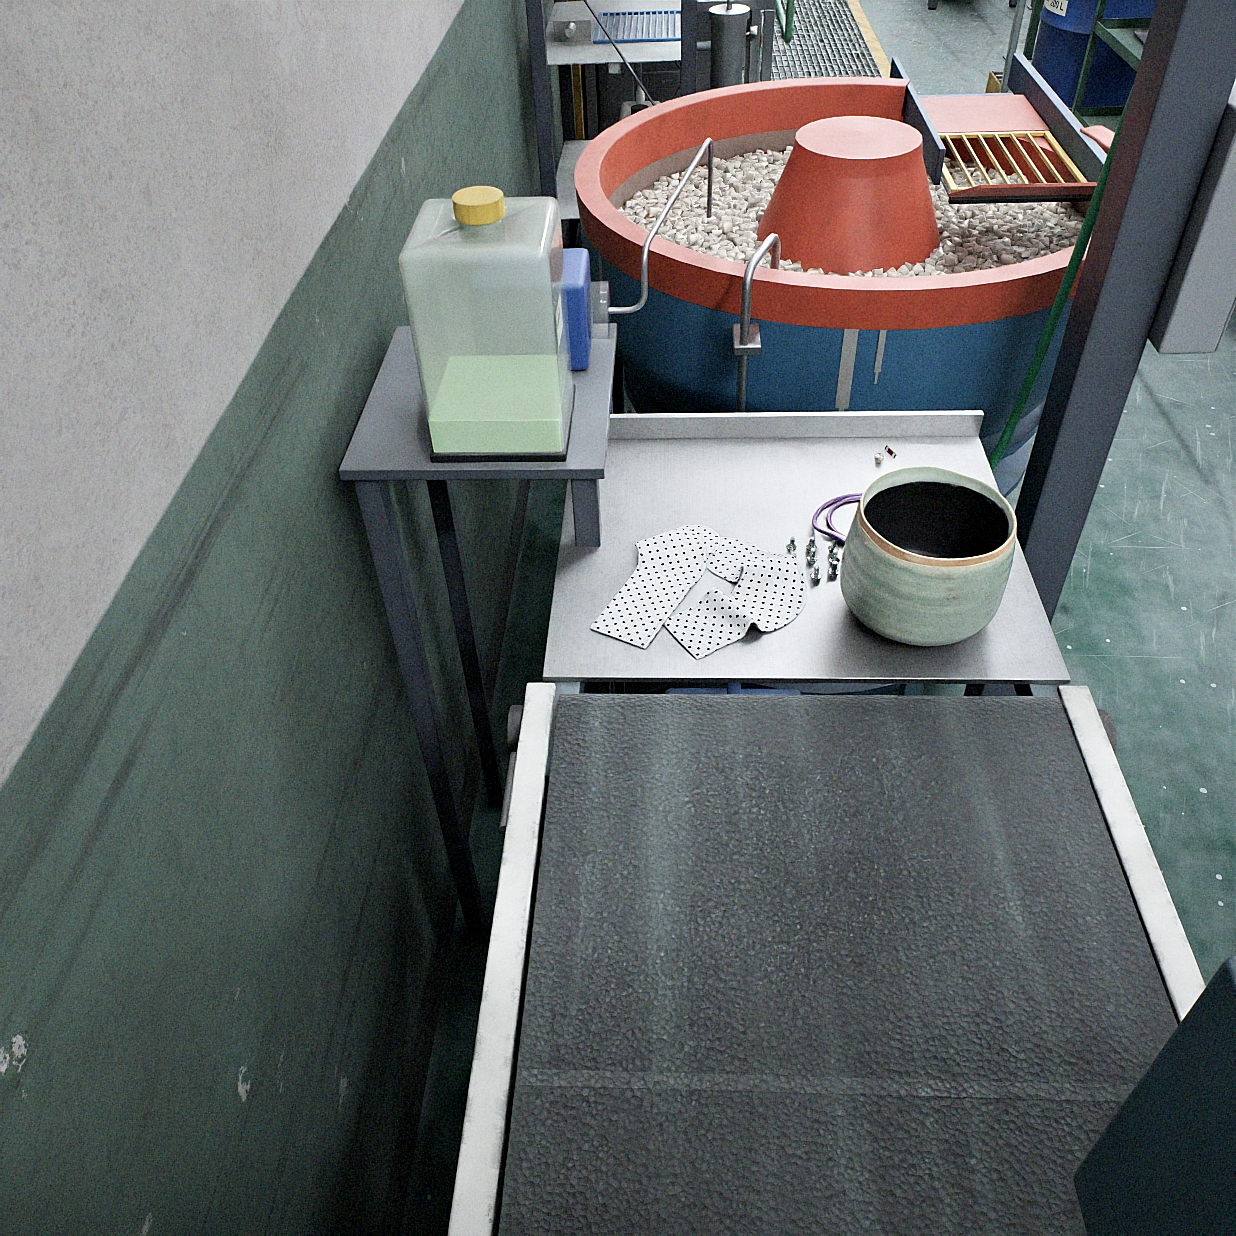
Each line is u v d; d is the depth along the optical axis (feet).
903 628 3.475
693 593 3.870
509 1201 2.365
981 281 4.984
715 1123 2.473
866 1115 2.473
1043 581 5.472
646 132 6.898
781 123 7.417
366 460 3.896
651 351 5.809
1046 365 5.494
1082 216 6.493
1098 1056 2.554
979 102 7.348
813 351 5.255
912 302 4.995
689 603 3.830
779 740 3.322
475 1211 2.371
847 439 4.569
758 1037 2.620
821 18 20.274
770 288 5.092
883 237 5.978
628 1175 2.396
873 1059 2.569
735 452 4.529
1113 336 4.520
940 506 3.732
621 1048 2.613
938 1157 2.399
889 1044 2.595
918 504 3.748
